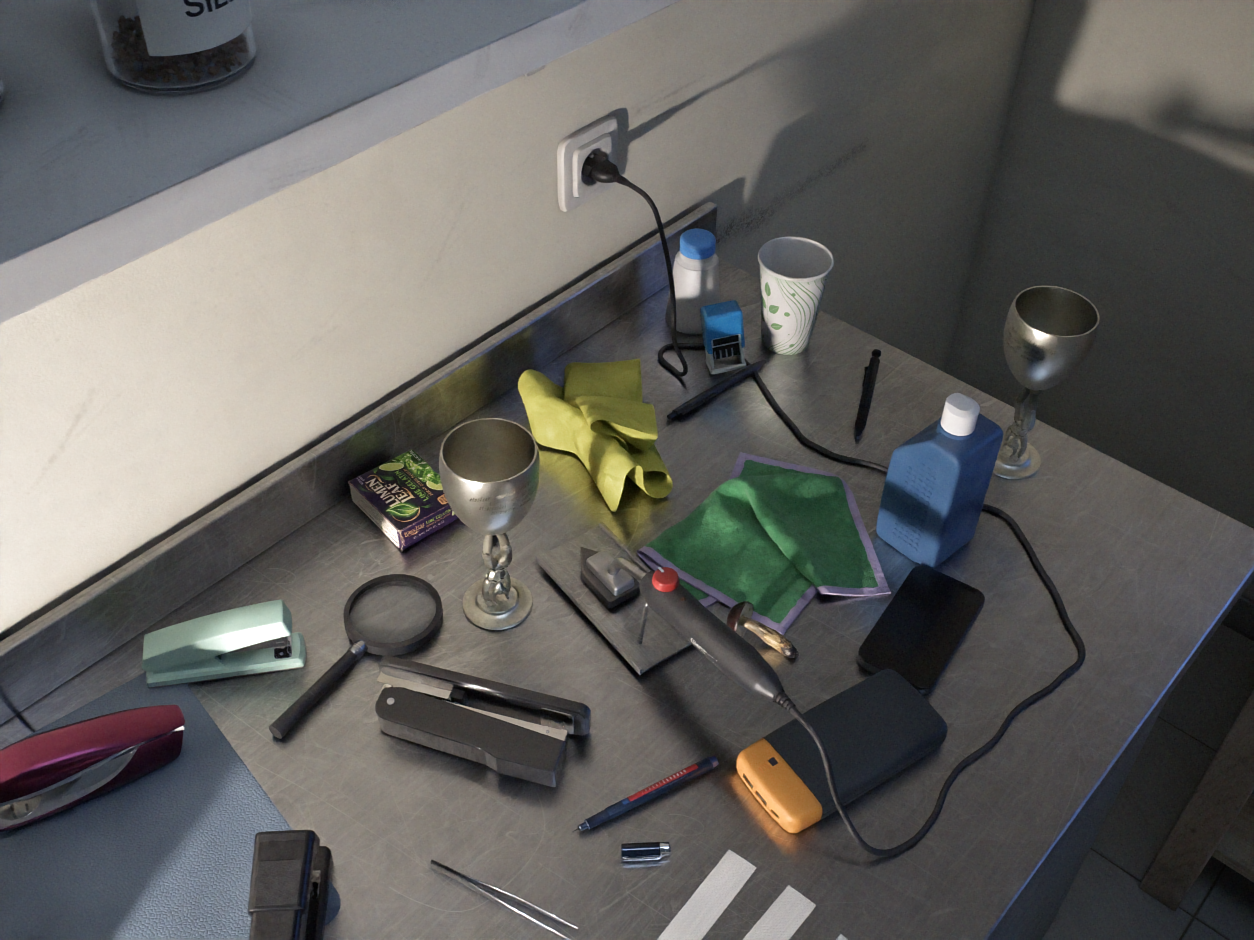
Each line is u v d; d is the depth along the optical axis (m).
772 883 0.957
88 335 0.954
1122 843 1.997
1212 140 1.889
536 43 0.757
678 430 1.317
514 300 1.328
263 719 1.051
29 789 0.941
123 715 0.987
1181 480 2.230
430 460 1.277
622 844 0.967
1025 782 1.025
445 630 1.122
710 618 1.025
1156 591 1.174
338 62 0.706
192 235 0.982
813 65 1.556
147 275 0.969
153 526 1.095
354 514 1.221
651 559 1.185
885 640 1.109
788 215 1.689
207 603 1.138
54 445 0.978
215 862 0.956
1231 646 2.285
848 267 1.907
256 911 0.872
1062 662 1.113
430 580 1.164
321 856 0.949
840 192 1.771
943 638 1.112
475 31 0.737
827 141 1.673
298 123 0.657
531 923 0.930
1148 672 1.107
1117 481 1.278
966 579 1.180
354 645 1.092
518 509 1.021
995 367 2.377
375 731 1.046
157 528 1.100
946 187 2.042
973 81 1.928
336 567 1.172
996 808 1.007
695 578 1.167
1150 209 2.011
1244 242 1.936
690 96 1.392
